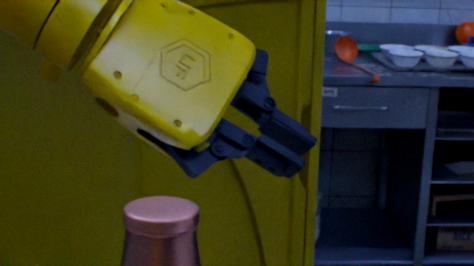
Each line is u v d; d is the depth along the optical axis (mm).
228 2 1930
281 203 2236
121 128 1962
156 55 627
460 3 3528
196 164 636
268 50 2078
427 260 3167
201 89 630
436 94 2993
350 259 3151
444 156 3332
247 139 647
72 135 2105
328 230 3423
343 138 3637
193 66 635
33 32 620
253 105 661
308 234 2320
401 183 3424
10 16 617
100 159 2042
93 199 2093
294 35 2134
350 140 3642
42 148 2211
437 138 3047
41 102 2174
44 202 2252
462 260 3178
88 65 624
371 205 3729
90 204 2106
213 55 642
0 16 620
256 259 2242
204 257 2100
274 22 2072
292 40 2132
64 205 2188
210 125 624
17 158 2307
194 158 637
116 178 2011
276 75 2118
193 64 635
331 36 3322
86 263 2167
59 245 2240
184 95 625
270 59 2090
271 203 2208
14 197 2356
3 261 2464
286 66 2137
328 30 3483
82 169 2102
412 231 3269
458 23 3549
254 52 655
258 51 679
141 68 622
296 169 657
